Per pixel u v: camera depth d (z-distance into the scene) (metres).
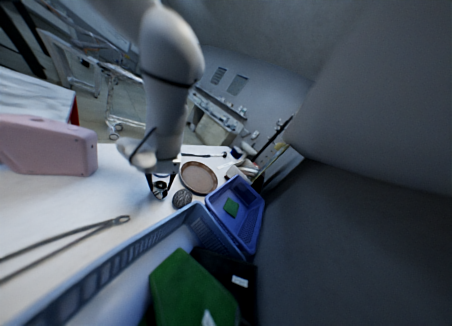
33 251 0.128
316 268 0.116
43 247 0.130
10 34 1.074
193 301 0.125
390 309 0.080
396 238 0.094
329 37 1.117
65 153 0.160
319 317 0.094
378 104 0.058
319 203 0.206
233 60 2.855
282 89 2.255
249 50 2.369
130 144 0.142
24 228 0.135
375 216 0.111
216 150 0.908
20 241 0.130
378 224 0.106
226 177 0.616
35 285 0.118
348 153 0.138
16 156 0.148
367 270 0.092
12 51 1.358
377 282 0.087
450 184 0.085
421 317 0.076
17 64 1.218
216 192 0.332
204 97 3.481
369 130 0.078
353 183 0.165
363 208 0.125
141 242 0.144
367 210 0.120
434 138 0.061
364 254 0.098
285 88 2.218
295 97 2.128
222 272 0.168
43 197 0.156
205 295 0.131
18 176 0.163
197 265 0.174
